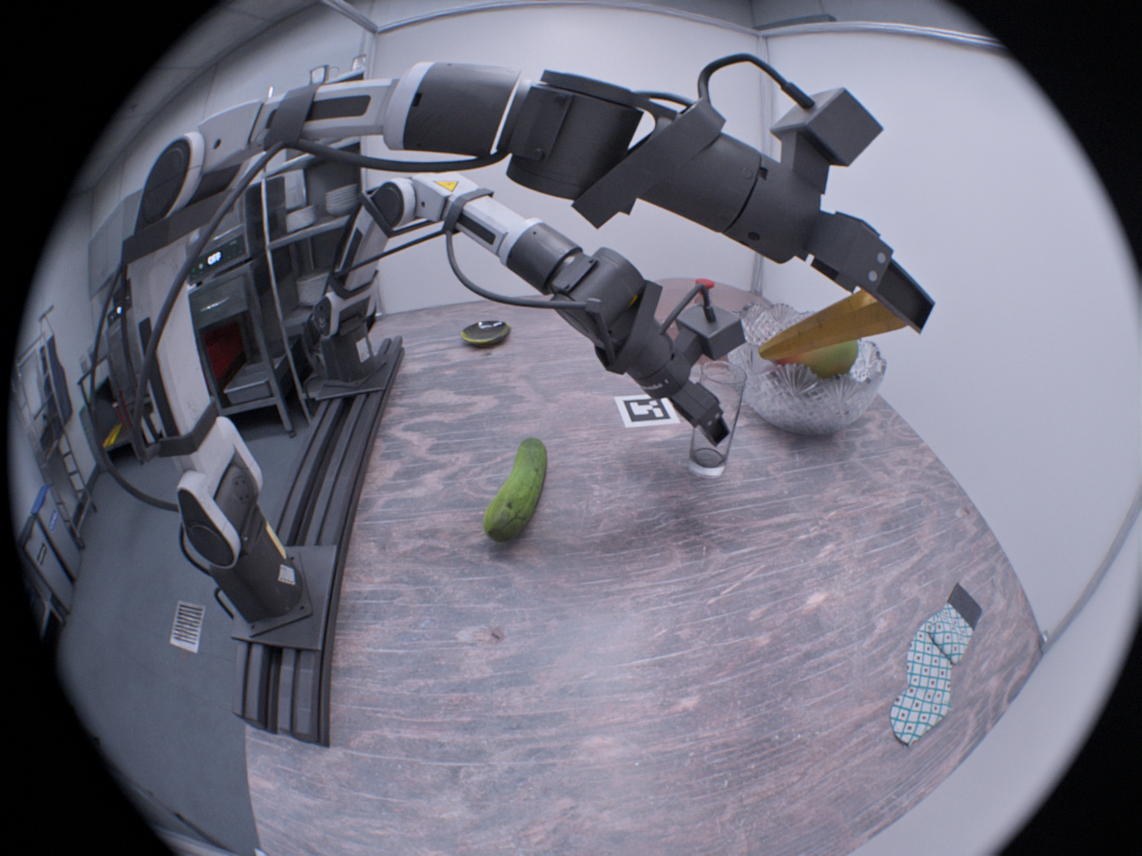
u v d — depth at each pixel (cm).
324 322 59.3
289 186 154.6
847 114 13.4
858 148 14.5
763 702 33.1
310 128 13.4
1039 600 29.0
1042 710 8.1
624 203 19.5
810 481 56.3
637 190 18.8
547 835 23.7
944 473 56.7
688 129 16.2
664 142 16.6
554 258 37.7
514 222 39.7
